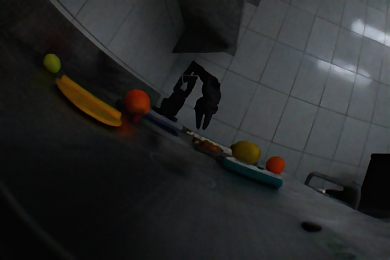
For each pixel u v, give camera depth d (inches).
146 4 30.07
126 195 2.94
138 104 18.38
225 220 3.92
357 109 51.51
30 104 4.50
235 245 2.73
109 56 23.09
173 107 30.05
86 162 3.19
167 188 4.53
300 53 57.70
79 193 1.97
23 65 7.00
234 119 47.05
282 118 48.60
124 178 3.68
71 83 9.92
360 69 57.46
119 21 24.87
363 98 53.22
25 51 9.31
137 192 3.36
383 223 7.54
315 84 53.89
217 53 54.56
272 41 58.32
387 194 26.82
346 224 7.27
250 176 14.52
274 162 23.94
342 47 60.21
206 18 40.67
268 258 2.45
